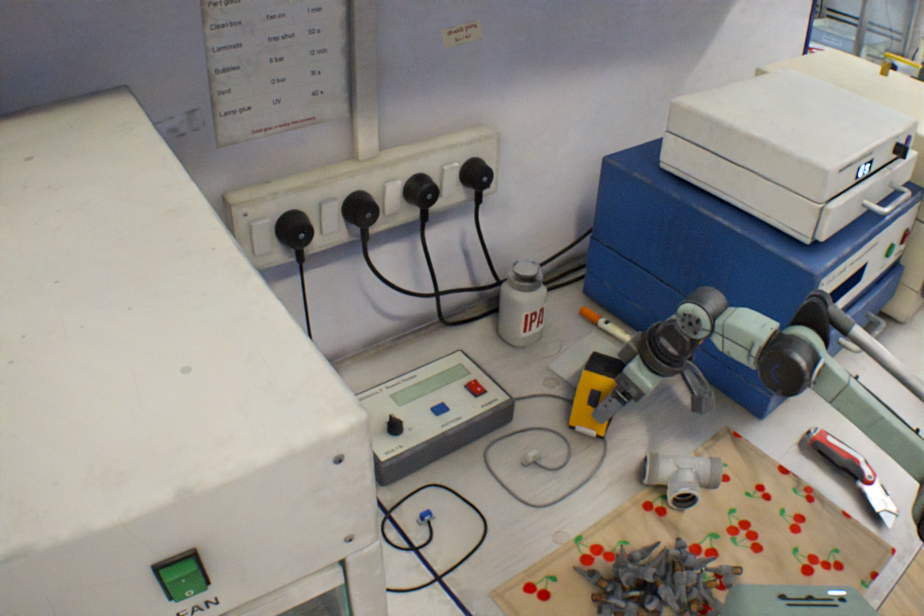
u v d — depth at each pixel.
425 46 0.759
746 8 1.097
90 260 0.300
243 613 0.235
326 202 0.718
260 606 0.239
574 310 0.986
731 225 0.757
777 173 0.718
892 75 1.089
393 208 0.777
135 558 0.193
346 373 0.862
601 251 0.953
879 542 0.613
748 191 0.758
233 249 0.313
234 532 0.215
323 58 0.691
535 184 0.961
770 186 0.731
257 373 0.243
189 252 0.310
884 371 0.855
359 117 0.732
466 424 0.740
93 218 0.333
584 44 0.903
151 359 0.246
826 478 0.701
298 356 0.252
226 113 0.654
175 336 0.258
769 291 0.730
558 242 1.047
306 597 0.253
